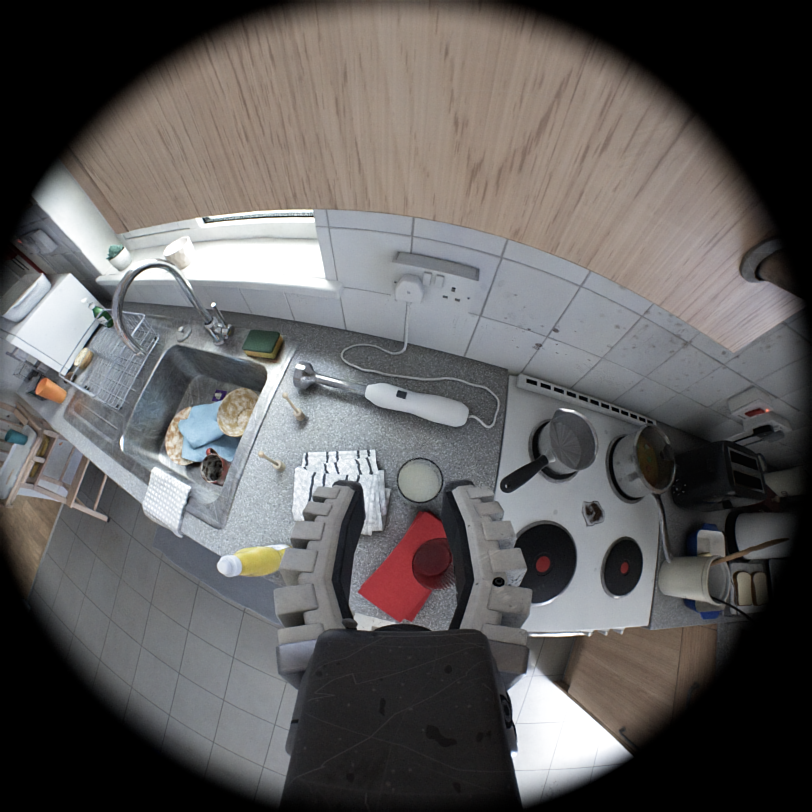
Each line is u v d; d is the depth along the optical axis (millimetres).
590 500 539
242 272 575
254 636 1036
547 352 569
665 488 440
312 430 594
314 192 91
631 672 569
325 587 68
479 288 479
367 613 441
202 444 710
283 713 839
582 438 571
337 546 85
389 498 541
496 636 50
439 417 571
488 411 624
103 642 830
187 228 620
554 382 655
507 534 85
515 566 71
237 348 679
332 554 81
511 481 457
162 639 928
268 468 555
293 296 626
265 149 72
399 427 603
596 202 64
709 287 64
